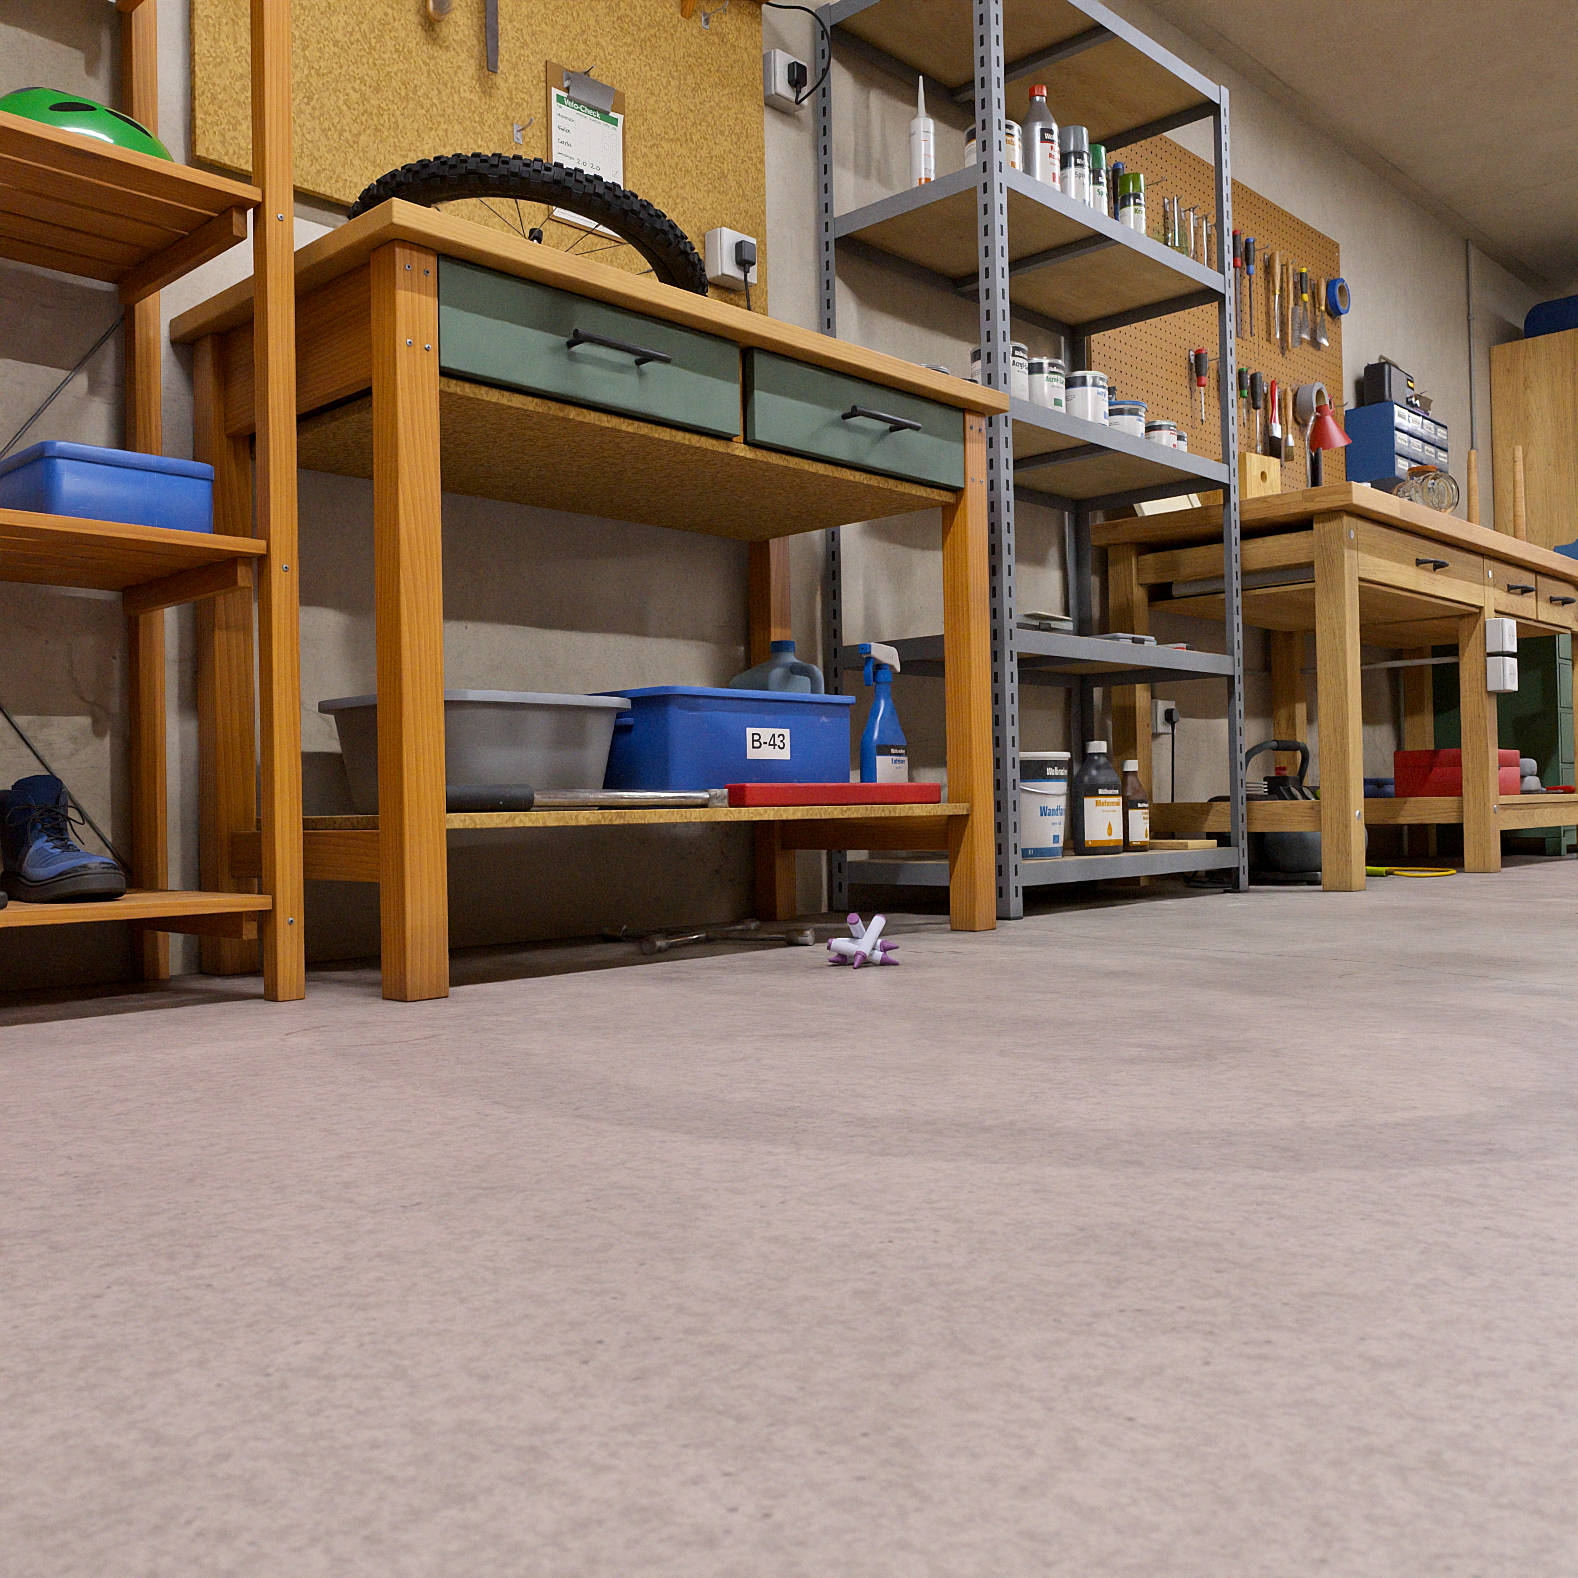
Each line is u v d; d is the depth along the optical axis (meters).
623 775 2.129
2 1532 0.434
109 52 1.953
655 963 2.014
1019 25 2.986
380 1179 0.849
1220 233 3.313
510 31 2.380
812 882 2.902
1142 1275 0.650
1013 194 2.793
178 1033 1.443
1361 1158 0.851
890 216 2.809
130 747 1.938
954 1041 1.302
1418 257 5.269
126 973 1.942
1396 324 5.107
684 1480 0.460
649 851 2.600
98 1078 1.199
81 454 1.581
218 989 1.808
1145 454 3.004
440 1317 0.614
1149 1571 0.400
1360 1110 0.982
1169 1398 0.516
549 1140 0.941
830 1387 0.532
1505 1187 0.782
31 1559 0.418
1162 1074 1.125
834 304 2.904
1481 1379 0.526
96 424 1.931
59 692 1.890
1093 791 2.940
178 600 1.790
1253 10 3.951
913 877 2.778
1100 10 2.920
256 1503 0.450
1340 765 3.241
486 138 2.341
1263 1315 0.596
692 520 2.529
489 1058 1.261
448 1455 0.481
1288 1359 0.549
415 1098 1.089
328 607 2.165
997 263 2.642
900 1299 0.625
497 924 2.366
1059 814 2.807
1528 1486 0.444
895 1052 1.250
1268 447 4.322
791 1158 0.880
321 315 1.799
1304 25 4.033
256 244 1.697
